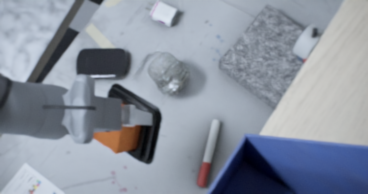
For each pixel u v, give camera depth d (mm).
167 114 1325
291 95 794
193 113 1322
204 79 1346
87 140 868
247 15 1389
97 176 1290
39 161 1308
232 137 1300
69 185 1288
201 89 1339
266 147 668
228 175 716
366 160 534
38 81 2053
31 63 1599
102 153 1306
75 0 1652
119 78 1358
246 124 1308
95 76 1346
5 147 1322
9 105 822
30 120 845
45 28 1629
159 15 1372
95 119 903
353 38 814
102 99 918
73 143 1316
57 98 880
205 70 1352
